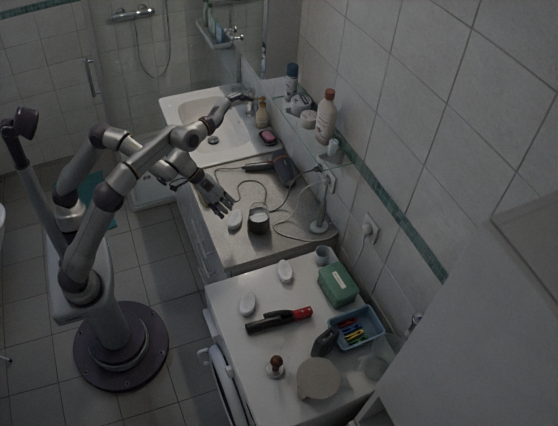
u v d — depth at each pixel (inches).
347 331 58.64
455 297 25.51
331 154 58.96
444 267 46.45
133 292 99.27
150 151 50.36
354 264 66.07
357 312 59.93
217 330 61.59
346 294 59.77
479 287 23.17
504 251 20.74
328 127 58.37
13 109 109.50
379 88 49.05
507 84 31.71
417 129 44.68
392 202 53.23
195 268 104.82
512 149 33.25
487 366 23.84
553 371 18.79
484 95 34.47
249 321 59.55
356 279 68.83
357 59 51.48
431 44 38.65
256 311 60.64
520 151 32.48
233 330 58.50
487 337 23.36
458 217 42.21
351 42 51.53
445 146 41.24
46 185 120.32
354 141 57.99
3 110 108.22
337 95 58.75
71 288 54.51
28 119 44.81
